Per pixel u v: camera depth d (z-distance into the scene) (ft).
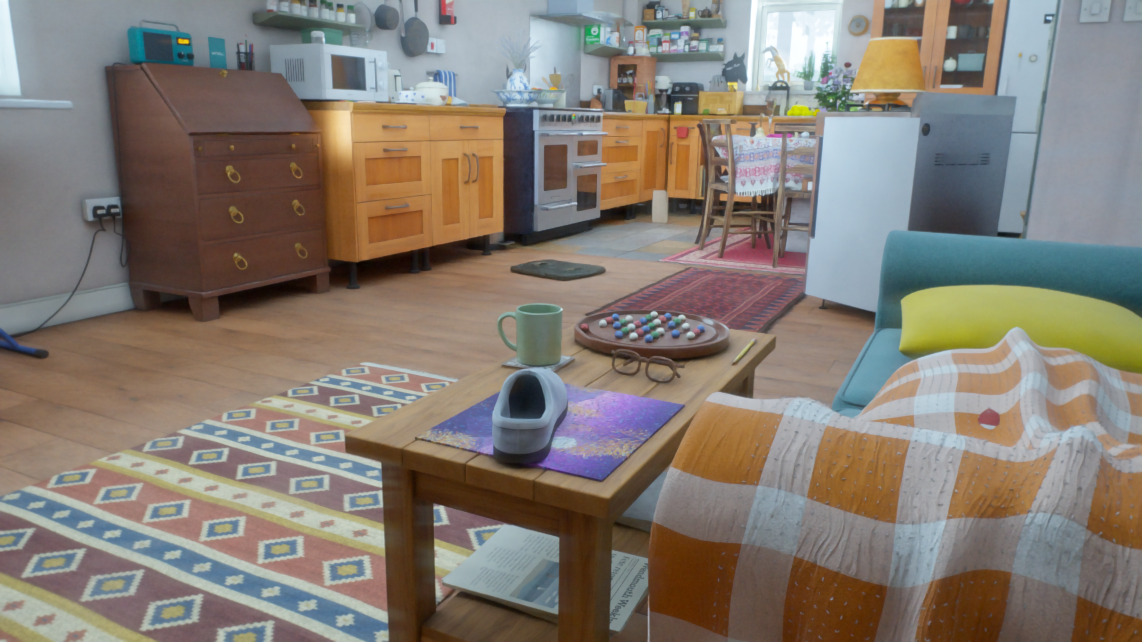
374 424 3.634
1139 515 1.534
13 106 8.715
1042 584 1.564
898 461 1.786
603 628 3.358
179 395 8.101
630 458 3.316
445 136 14.594
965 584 1.588
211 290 11.025
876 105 11.329
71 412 7.591
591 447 3.396
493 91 17.903
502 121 16.242
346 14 14.763
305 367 9.072
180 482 6.150
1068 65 9.367
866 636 1.689
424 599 3.765
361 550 5.231
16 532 5.378
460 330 10.775
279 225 11.938
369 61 13.418
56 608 4.563
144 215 11.104
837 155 11.701
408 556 3.652
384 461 3.441
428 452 3.340
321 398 8.035
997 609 1.591
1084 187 9.539
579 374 4.402
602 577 3.277
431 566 3.784
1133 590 1.484
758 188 16.414
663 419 3.731
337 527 5.507
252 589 4.776
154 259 11.198
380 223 13.331
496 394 4.030
